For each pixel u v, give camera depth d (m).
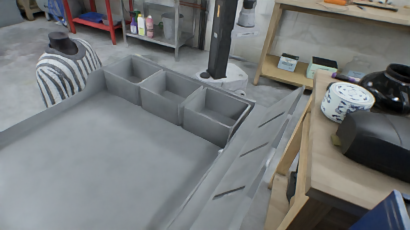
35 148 0.393
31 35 3.096
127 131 0.443
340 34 2.396
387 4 1.902
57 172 0.359
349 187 0.539
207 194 0.287
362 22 1.836
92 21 3.118
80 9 3.385
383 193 0.533
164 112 0.466
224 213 0.219
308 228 0.655
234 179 0.271
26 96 2.049
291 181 1.317
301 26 2.505
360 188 0.539
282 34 2.633
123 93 0.512
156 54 2.931
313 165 0.584
